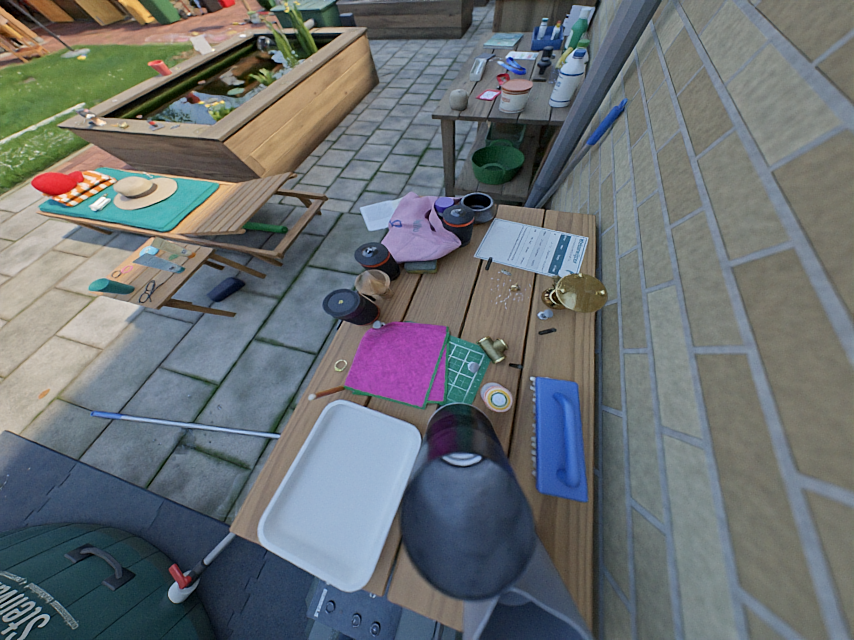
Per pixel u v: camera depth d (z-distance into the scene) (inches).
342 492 13.50
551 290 18.11
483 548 8.19
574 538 12.04
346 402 15.10
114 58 161.13
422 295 19.61
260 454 42.31
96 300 61.74
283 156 78.89
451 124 43.63
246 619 32.39
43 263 69.80
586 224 22.24
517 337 17.35
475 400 15.47
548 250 21.02
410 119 97.49
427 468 12.04
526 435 14.35
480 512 9.92
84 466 42.75
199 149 66.51
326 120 92.06
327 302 14.51
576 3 56.95
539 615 10.33
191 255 46.22
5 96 133.73
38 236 76.04
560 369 16.07
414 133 91.94
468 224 18.12
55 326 58.56
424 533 8.31
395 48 139.93
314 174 82.96
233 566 35.05
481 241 22.05
